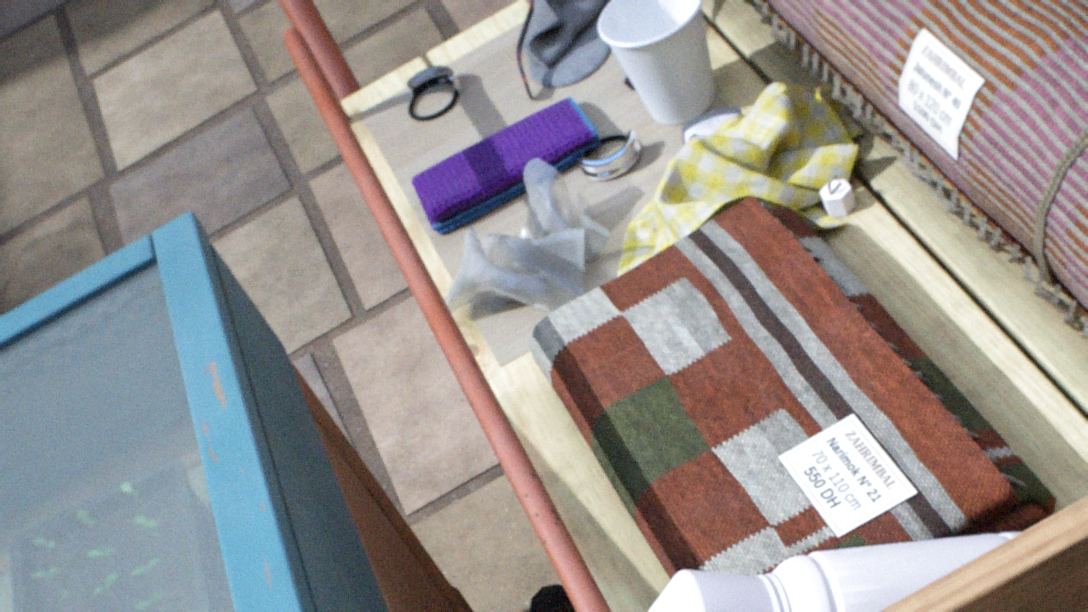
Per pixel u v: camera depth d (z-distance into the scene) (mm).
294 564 918
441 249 1329
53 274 2526
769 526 953
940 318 1088
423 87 1479
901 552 848
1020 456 995
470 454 1946
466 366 1043
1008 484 913
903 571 835
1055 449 989
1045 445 993
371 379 2098
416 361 2089
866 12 1098
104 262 1296
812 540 937
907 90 1059
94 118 2796
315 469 1189
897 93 1080
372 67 2568
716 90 1331
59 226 2609
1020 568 752
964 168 1025
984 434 958
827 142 1228
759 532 953
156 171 2606
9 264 2592
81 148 2740
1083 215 918
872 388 990
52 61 2977
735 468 990
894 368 993
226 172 2530
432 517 1905
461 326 1261
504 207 1334
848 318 1032
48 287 2508
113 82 2844
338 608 976
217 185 2516
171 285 1217
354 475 1387
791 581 833
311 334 2200
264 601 890
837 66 1183
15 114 2900
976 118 998
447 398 2023
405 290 2193
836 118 1228
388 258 2244
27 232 2634
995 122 983
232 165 2537
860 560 839
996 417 1020
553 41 1431
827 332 1031
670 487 997
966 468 930
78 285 1285
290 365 1370
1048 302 1011
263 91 2650
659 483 1002
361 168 1225
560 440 1145
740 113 1267
